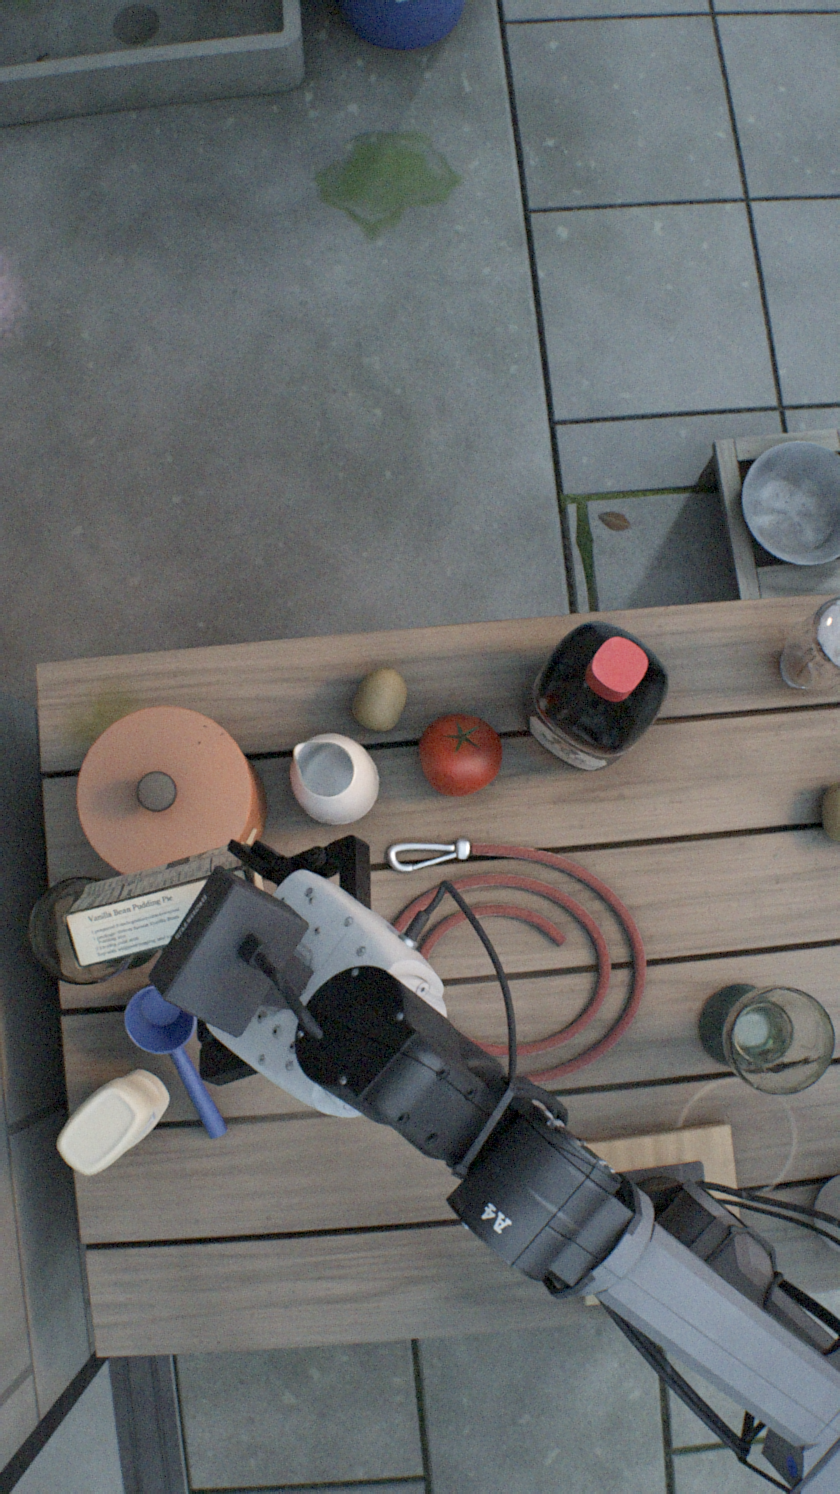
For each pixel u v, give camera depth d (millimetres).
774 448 1685
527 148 1918
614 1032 1149
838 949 1163
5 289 1900
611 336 1885
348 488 1863
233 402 1878
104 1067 1157
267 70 1863
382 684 1144
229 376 1882
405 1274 1136
